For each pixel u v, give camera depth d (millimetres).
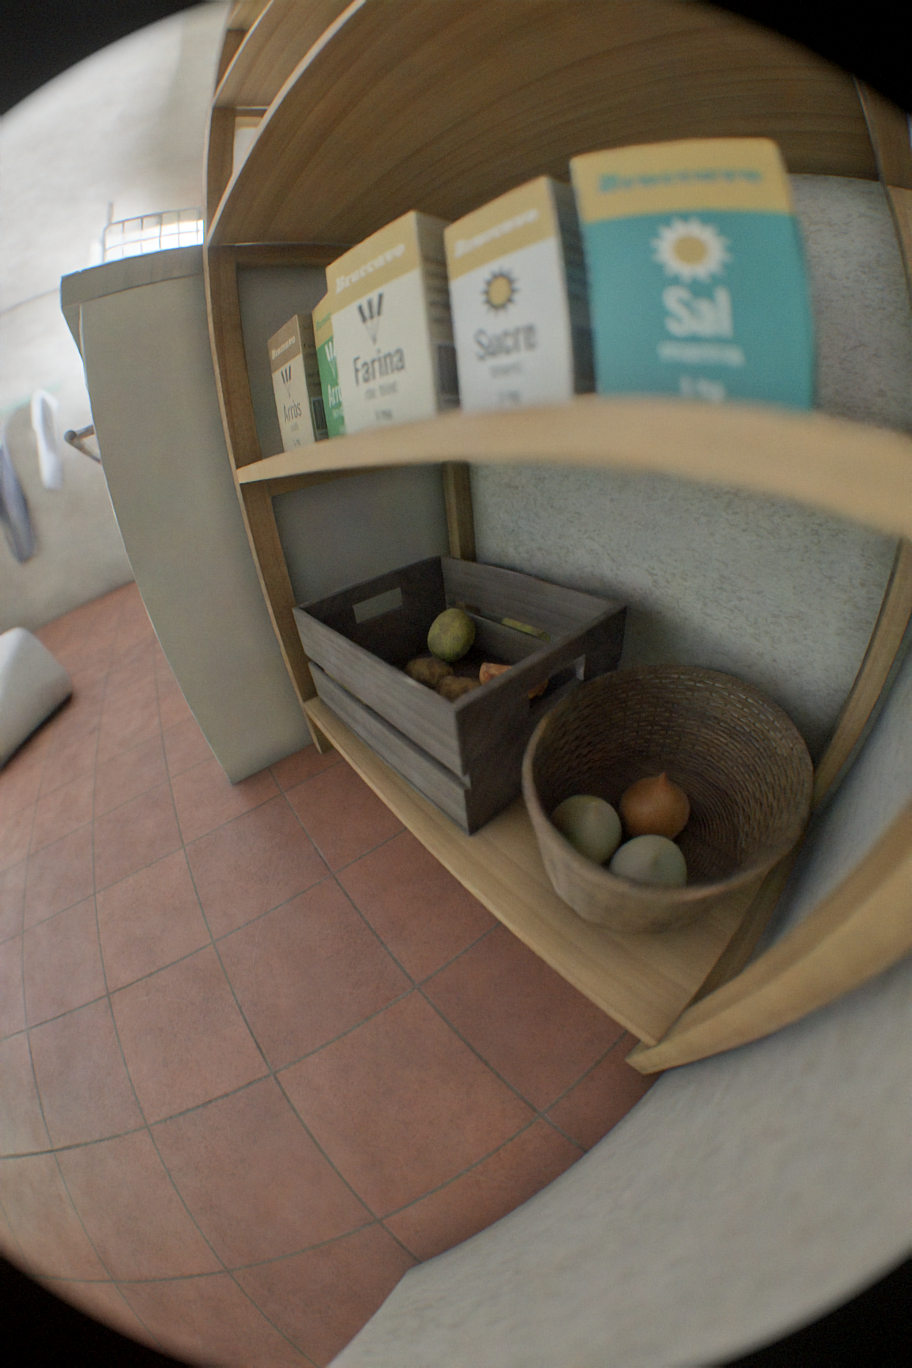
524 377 191
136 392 344
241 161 131
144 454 392
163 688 1006
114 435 352
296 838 576
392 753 487
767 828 306
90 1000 312
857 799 266
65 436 357
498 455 136
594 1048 305
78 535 1999
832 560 310
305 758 727
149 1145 172
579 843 344
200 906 470
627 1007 254
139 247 648
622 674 424
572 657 423
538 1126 242
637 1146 151
